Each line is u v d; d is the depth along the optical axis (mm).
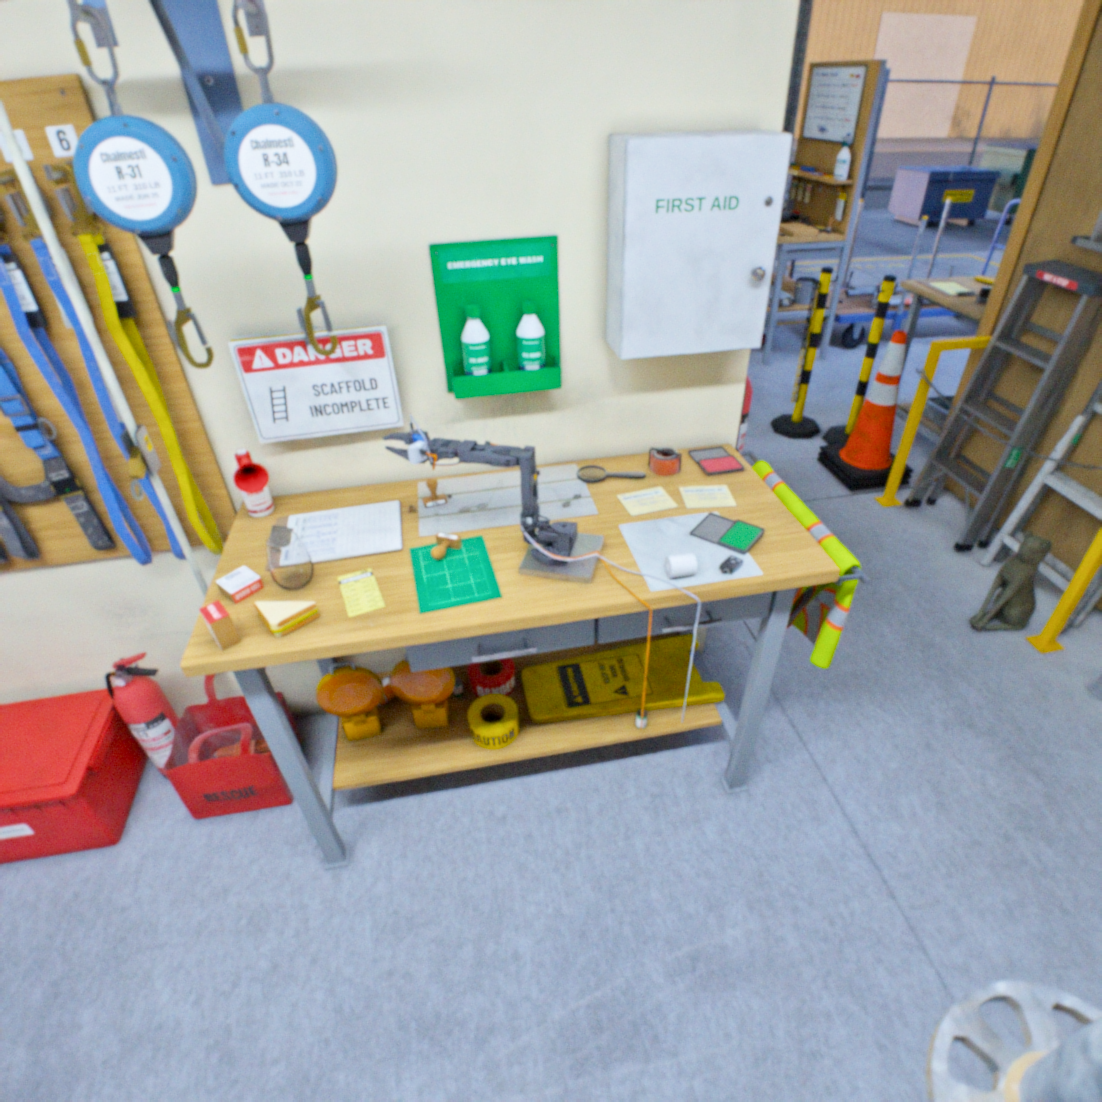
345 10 1164
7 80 1107
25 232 1201
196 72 1169
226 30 1147
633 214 1341
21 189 1159
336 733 1974
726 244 1413
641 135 1307
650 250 1392
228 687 2109
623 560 1459
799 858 1799
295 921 1692
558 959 1606
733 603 1484
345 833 1897
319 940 1653
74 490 1547
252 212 1334
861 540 3012
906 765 2029
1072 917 1629
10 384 1371
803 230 4317
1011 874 1731
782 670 2373
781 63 1348
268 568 1464
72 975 1579
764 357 4806
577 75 1297
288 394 1522
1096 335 2419
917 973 1546
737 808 1931
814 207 4647
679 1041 1454
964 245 8220
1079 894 1676
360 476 1748
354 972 1589
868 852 1804
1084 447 2540
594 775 2039
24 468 1537
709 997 1526
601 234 1495
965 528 2862
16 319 1287
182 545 1397
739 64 1336
